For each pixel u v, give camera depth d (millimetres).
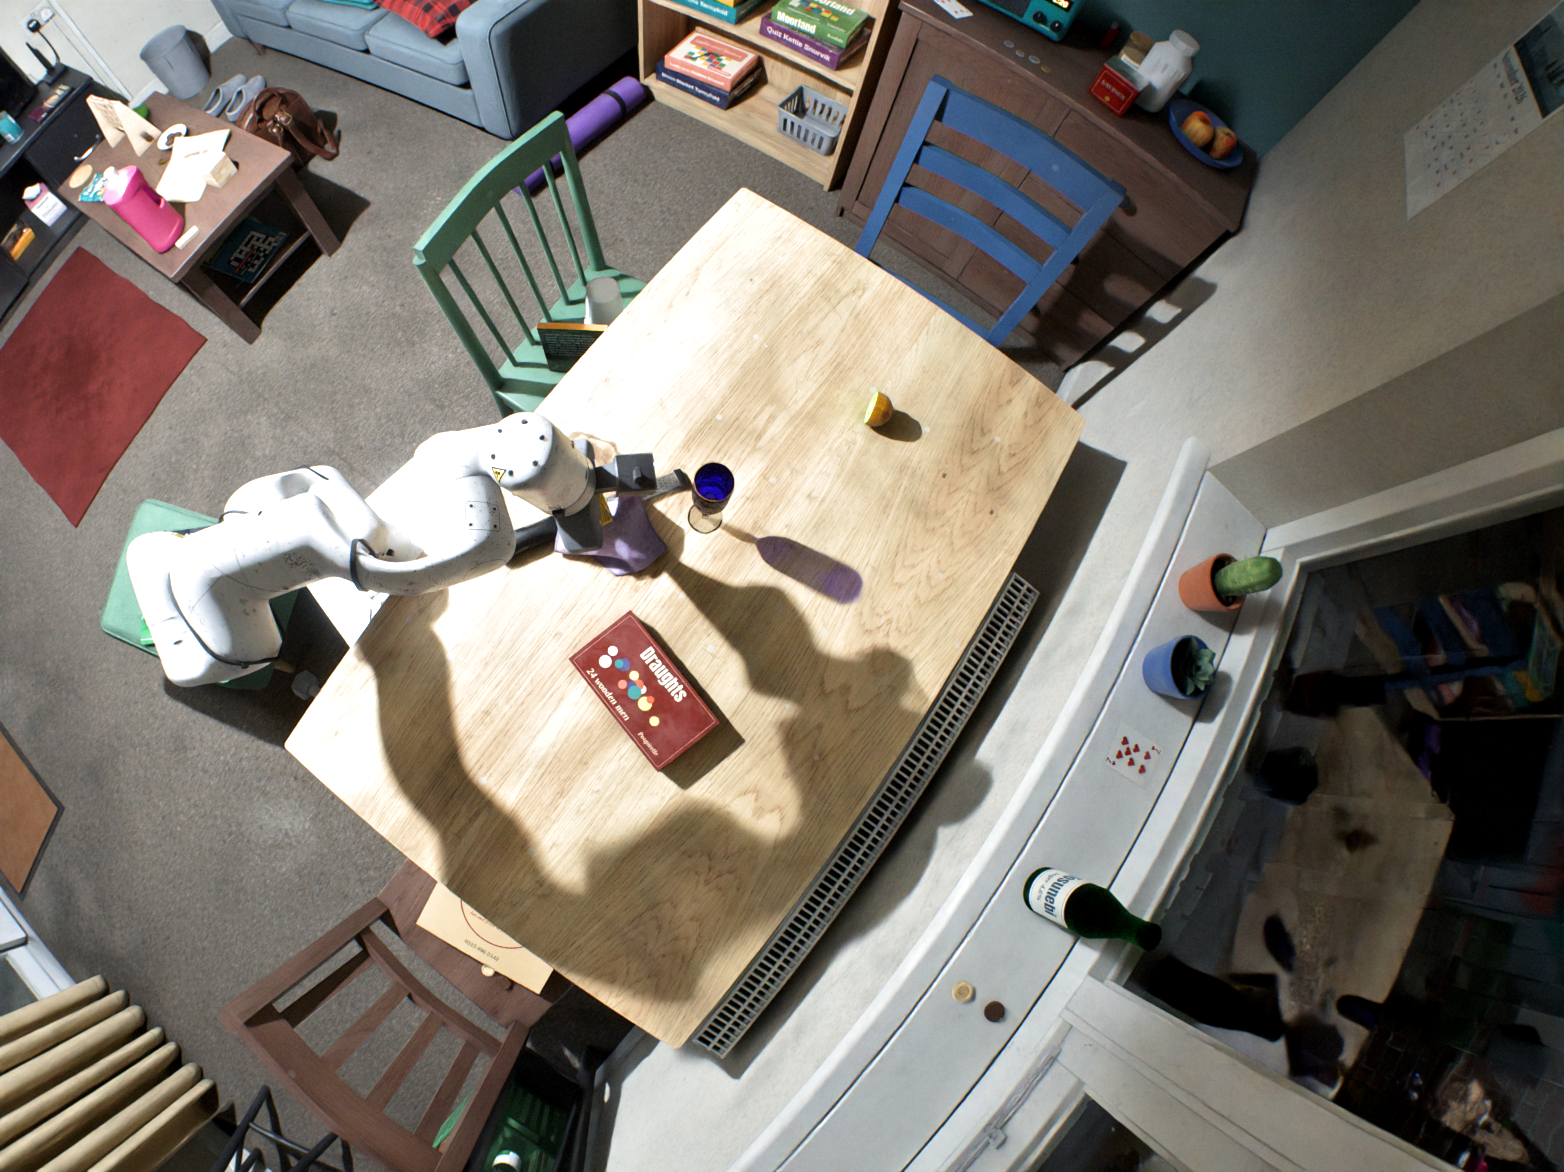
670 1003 854
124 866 1573
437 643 927
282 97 1641
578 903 875
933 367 1001
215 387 1798
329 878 1589
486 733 909
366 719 909
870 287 1022
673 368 993
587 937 868
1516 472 363
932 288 1866
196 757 1629
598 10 1569
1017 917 699
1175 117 1045
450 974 1137
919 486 970
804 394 989
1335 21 683
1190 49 873
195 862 1583
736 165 1929
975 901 702
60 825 1583
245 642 530
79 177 1449
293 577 540
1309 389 614
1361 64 700
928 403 991
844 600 942
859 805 899
